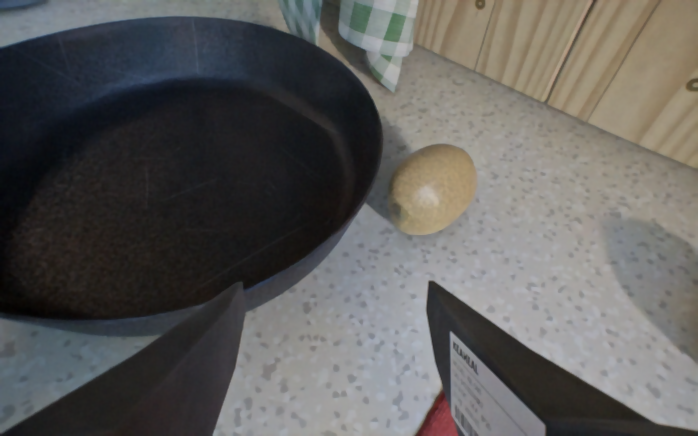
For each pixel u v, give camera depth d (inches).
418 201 8.50
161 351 3.46
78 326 6.48
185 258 8.96
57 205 9.63
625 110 11.73
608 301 9.02
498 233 9.96
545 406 2.88
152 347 3.52
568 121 12.65
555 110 12.94
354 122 10.79
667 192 11.05
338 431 7.20
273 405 7.40
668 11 10.17
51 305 8.15
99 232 9.25
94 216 9.50
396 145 11.66
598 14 10.93
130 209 9.67
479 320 3.99
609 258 9.69
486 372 3.44
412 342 8.21
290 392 7.54
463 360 3.85
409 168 8.63
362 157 10.22
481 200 10.57
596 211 10.54
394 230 9.85
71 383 7.49
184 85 12.46
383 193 10.55
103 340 7.95
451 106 12.84
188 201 9.90
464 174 8.75
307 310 8.50
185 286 8.56
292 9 12.12
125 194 9.92
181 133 11.29
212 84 12.56
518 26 12.27
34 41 10.62
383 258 9.36
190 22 11.86
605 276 9.39
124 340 7.97
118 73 11.87
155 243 9.15
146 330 7.09
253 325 8.25
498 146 11.83
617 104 11.77
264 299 7.78
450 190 8.57
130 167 10.45
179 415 3.39
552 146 11.94
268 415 7.30
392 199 8.90
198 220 9.58
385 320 8.46
